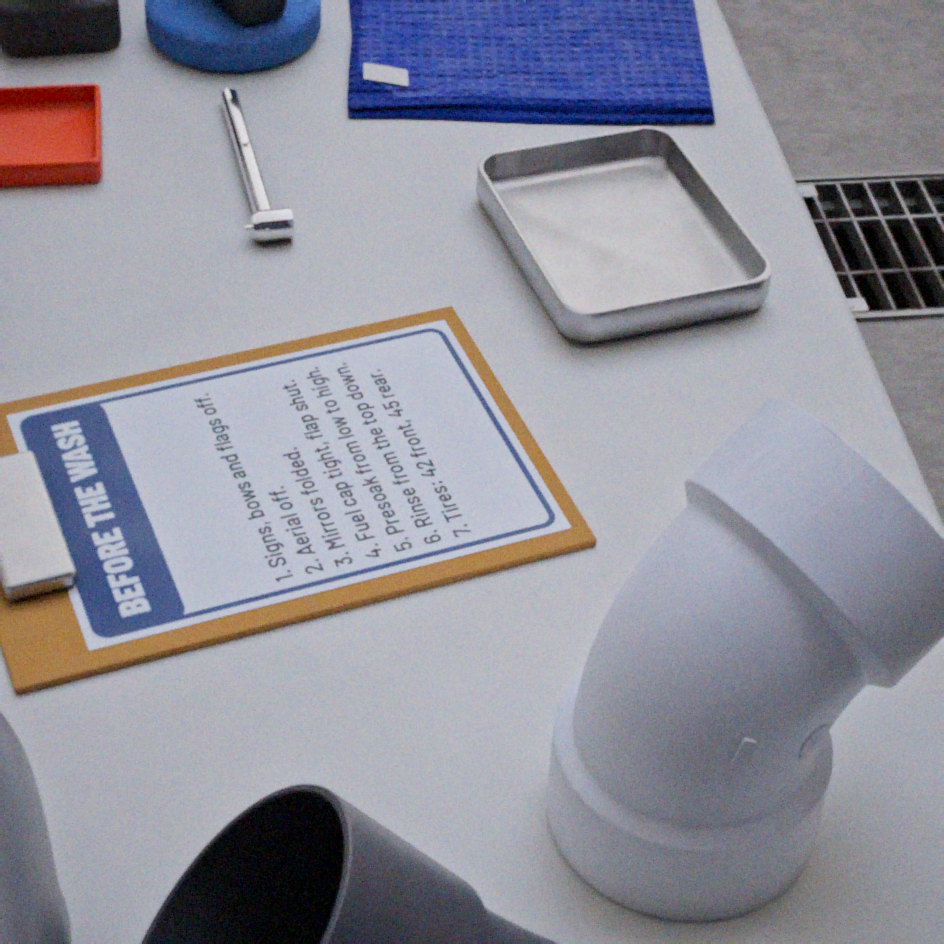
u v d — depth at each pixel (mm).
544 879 754
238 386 943
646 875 729
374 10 1189
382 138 1103
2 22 1133
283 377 949
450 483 901
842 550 676
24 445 908
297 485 896
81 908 737
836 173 2410
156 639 828
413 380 951
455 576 861
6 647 821
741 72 1168
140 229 1035
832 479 682
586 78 1146
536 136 1110
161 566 857
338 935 565
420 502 891
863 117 2500
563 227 1045
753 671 684
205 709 807
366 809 774
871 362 987
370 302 999
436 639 839
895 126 2488
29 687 808
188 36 1133
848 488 680
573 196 1065
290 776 784
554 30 1179
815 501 681
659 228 1048
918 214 2420
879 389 968
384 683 821
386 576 858
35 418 922
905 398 2115
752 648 683
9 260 1013
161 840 760
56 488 889
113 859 753
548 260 1024
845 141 2460
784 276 1027
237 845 650
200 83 1136
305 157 1087
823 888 756
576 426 938
